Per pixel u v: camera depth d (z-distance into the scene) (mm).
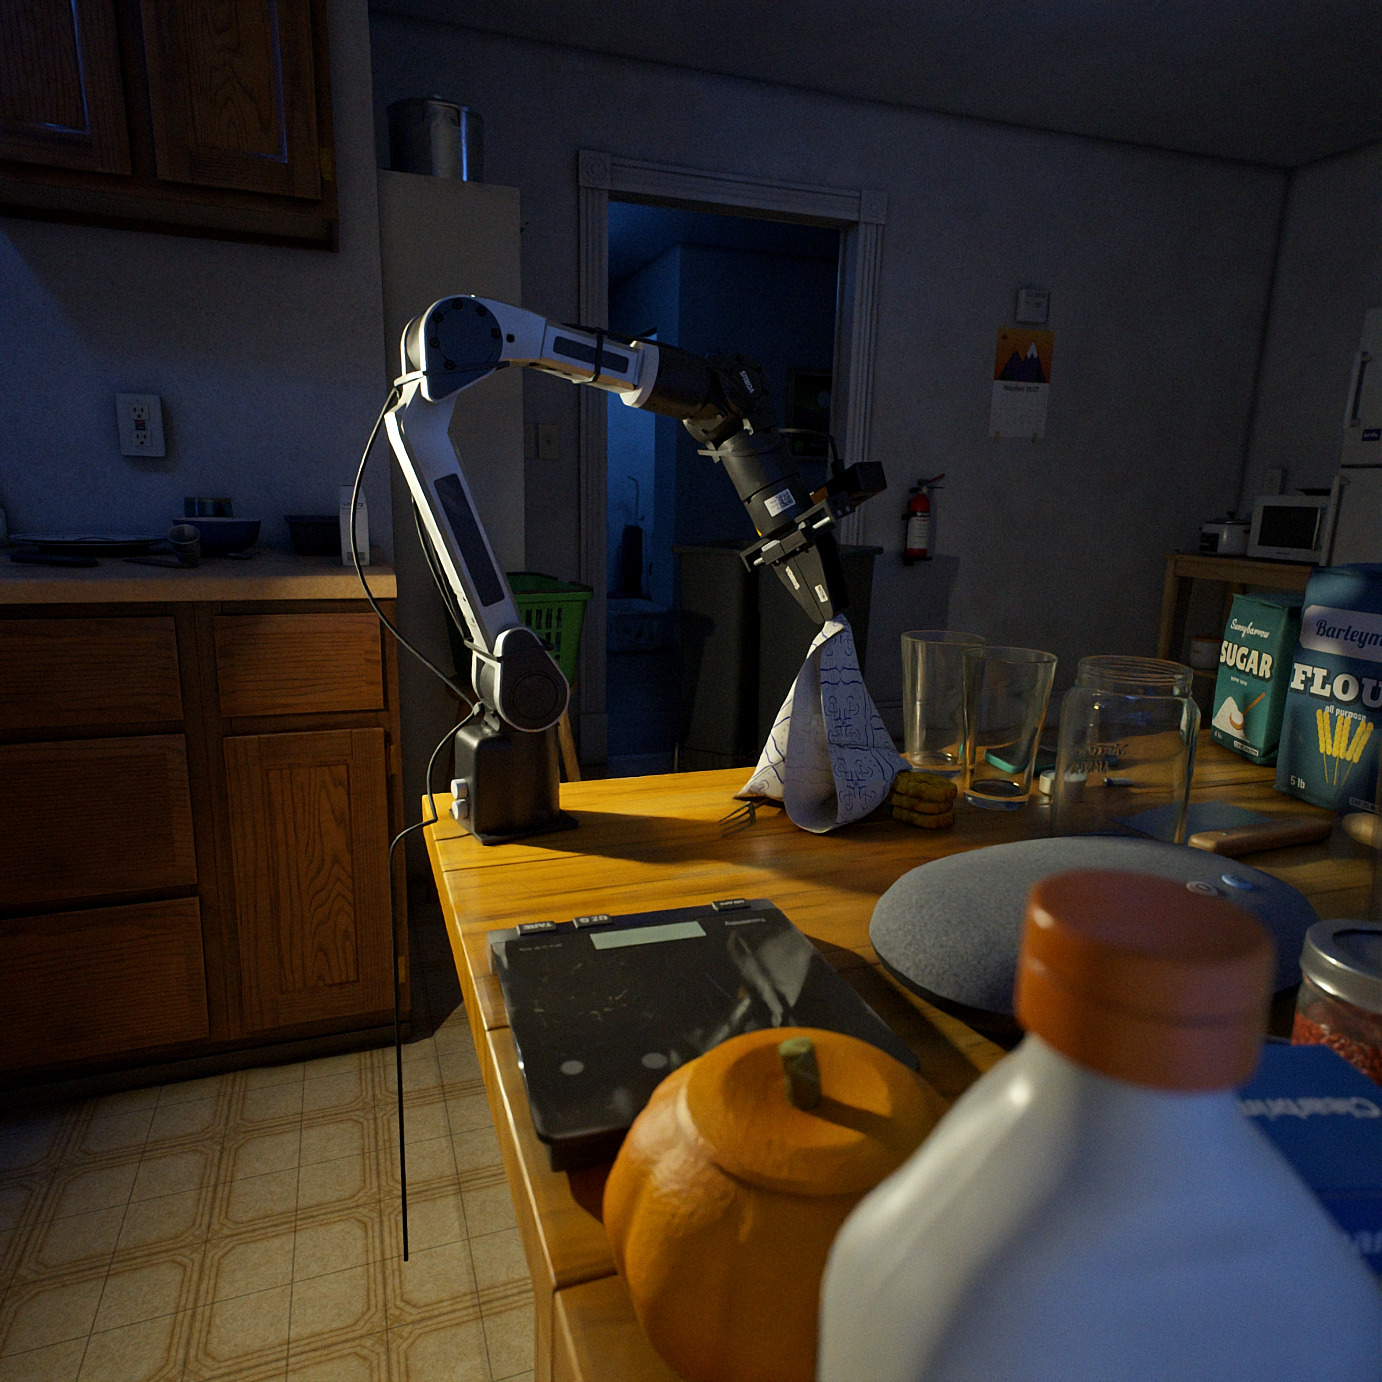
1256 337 4387
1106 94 3473
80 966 1570
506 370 2413
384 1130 1623
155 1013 1625
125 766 1531
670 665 5693
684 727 3201
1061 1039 160
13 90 1570
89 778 1518
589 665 3619
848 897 724
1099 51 3137
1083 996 156
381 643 1644
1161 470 4363
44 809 1506
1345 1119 279
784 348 6067
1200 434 4395
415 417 738
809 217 3622
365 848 1686
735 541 3437
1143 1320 156
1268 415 4397
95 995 1587
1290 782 985
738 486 873
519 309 755
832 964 623
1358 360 3196
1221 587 4628
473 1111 1674
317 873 1674
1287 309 4293
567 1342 351
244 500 2086
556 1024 499
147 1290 1308
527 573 2487
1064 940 158
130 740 1530
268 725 1610
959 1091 497
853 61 3235
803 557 867
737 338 5951
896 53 3170
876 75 3340
